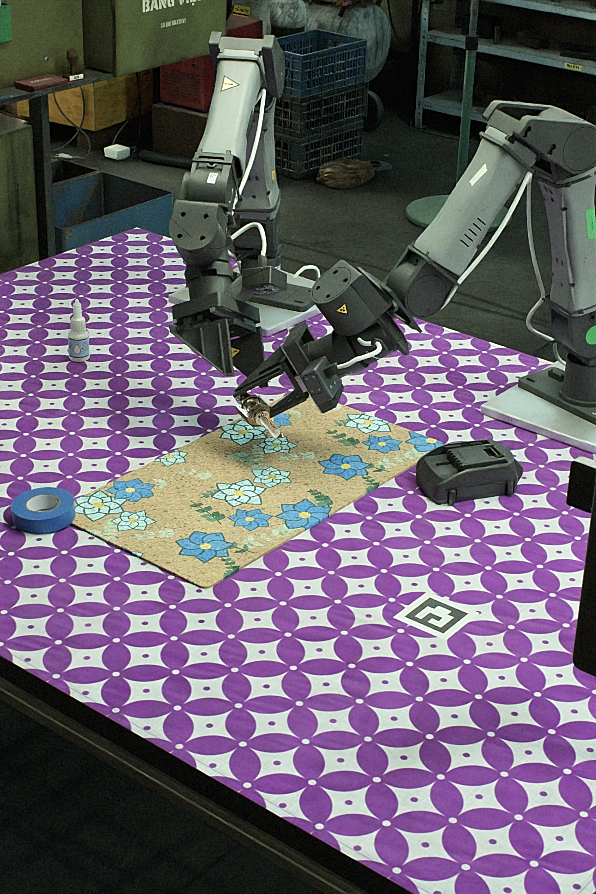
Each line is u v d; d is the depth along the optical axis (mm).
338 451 1970
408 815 1367
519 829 1355
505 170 1846
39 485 1877
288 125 5851
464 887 1290
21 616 1627
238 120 2019
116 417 2046
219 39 2073
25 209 3337
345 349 1887
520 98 6605
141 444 1980
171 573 1708
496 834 1349
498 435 2030
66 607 1644
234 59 2057
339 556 1751
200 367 2193
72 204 3787
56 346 2244
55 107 6168
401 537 1792
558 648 1602
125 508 1827
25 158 3291
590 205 1921
